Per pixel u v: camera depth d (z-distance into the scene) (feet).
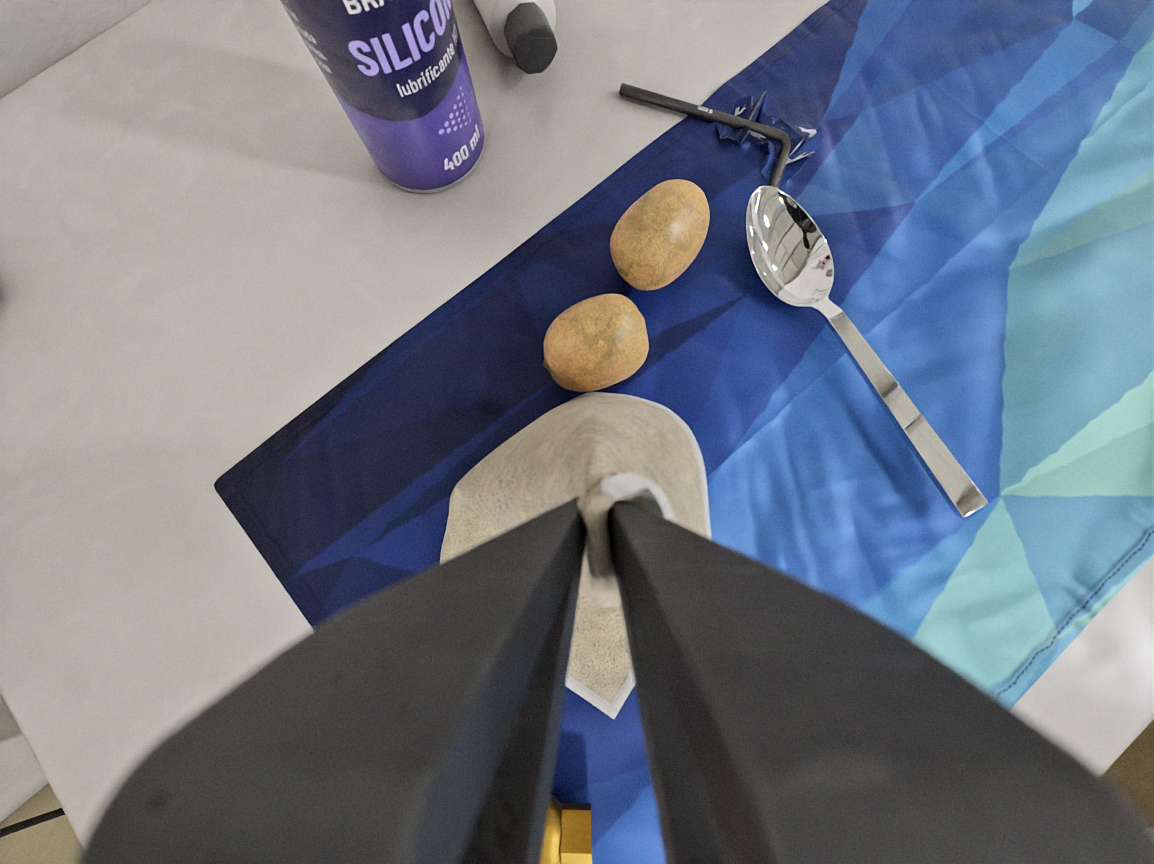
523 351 0.822
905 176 0.857
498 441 0.793
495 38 0.878
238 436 0.815
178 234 0.896
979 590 0.720
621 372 0.705
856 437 0.771
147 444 0.818
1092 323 0.792
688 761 0.199
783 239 0.821
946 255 0.825
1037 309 0.800
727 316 0.819
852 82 0.899
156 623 0.760
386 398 0.815
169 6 1.002
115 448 0.819
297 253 0.879
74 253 0.896
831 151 0.869
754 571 0.183
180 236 0.895
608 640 0.717
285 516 0.782
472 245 0.868
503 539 0.236
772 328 0.812
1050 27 0.905
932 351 0.793
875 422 0.774
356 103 0.709
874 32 0.918
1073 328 0.792
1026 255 0.819
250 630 0.752
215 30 0.985
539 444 0.500
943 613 0.715
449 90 0.731
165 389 0.837
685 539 0.225
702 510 0.483
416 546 0.765
